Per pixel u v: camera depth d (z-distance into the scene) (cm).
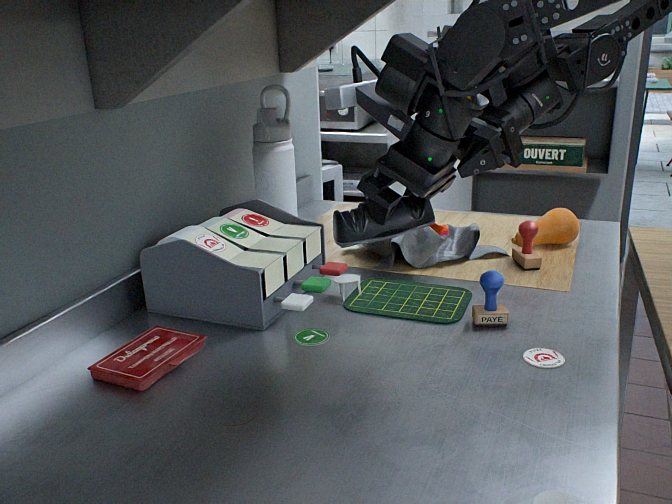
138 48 83.6
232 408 73.5
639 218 425.8
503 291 101.3
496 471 61.9
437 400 73.6
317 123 158.7
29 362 81.0
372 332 89.8
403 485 60.5
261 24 129.1
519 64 67.9
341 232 78.8
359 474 62.2
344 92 76.1
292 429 69.4
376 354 84.0
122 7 82.5
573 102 81.5
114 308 94.5
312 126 156.2
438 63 68.2
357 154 389.3
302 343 87.0
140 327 93.9
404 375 78.9
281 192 114.7
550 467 62.2
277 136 111.7
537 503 53.5
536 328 89.3
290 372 80.5
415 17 216.5
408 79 72.0
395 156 74.3
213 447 66.9
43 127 81.8
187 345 84.7
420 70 70.8
